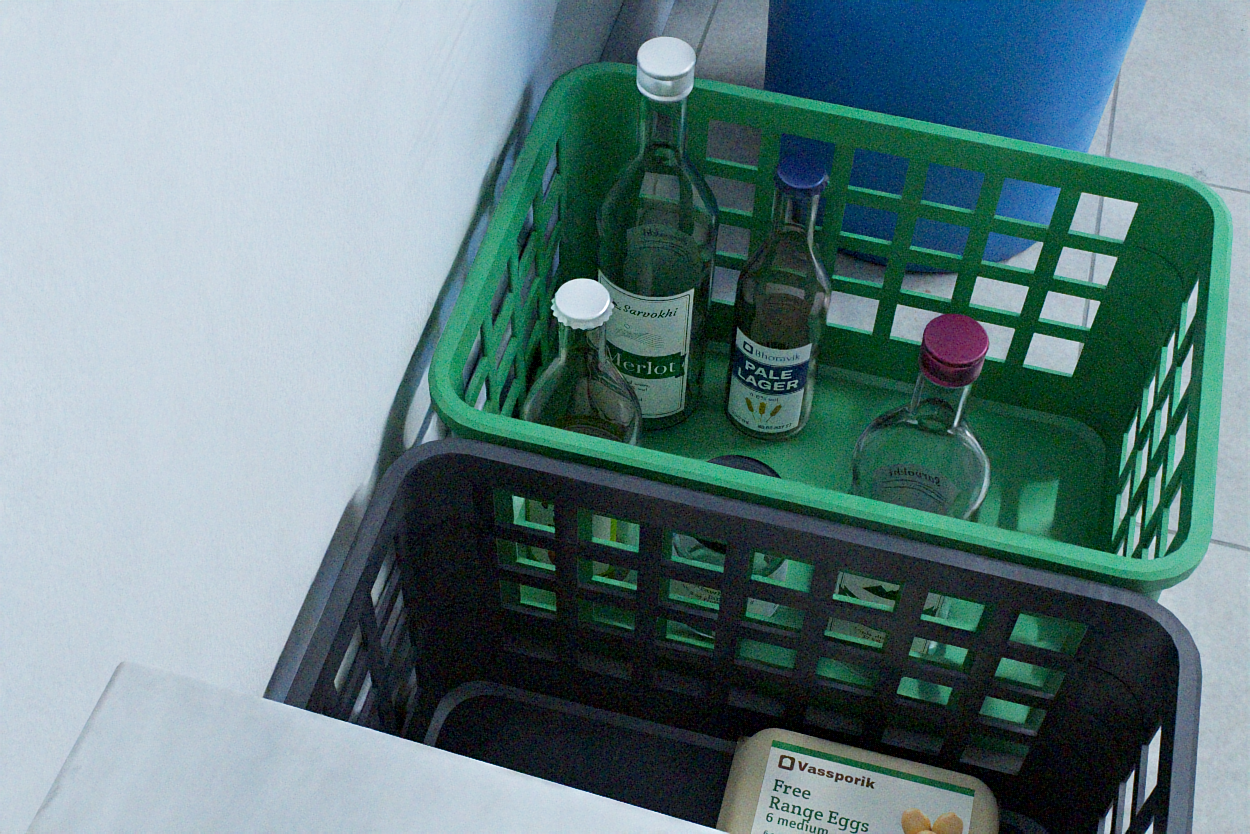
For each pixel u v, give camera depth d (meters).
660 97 0.963
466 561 0.959
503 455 0.884
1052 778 0.973
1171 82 1.408
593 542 0.969
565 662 1.018
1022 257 1.288
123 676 0.500
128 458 0.609
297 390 0.771
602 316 0.912
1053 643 1.085
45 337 0.530
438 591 0.972
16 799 0.581
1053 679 0.957
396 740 0.490
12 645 0.554
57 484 0.560
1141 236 1.052
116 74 0.537
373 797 0.479
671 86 0.956
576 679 1.029
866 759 0.956
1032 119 1.154
